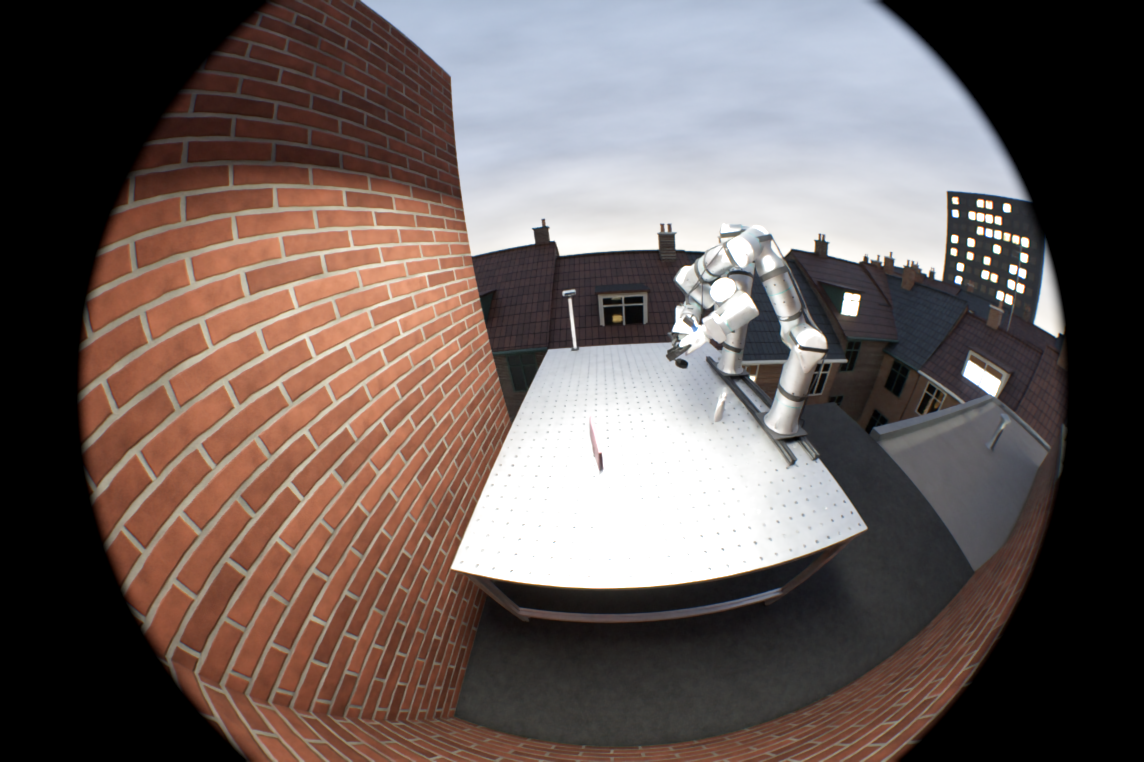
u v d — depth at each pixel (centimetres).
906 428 127.2
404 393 74.6
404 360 74.9
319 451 41.4
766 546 49.6
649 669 67.7
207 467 14.2
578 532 65.5
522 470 89.6
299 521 31.9
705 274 87.1
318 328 42.2
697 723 39.7
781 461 73.6
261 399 27.7
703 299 103.4
